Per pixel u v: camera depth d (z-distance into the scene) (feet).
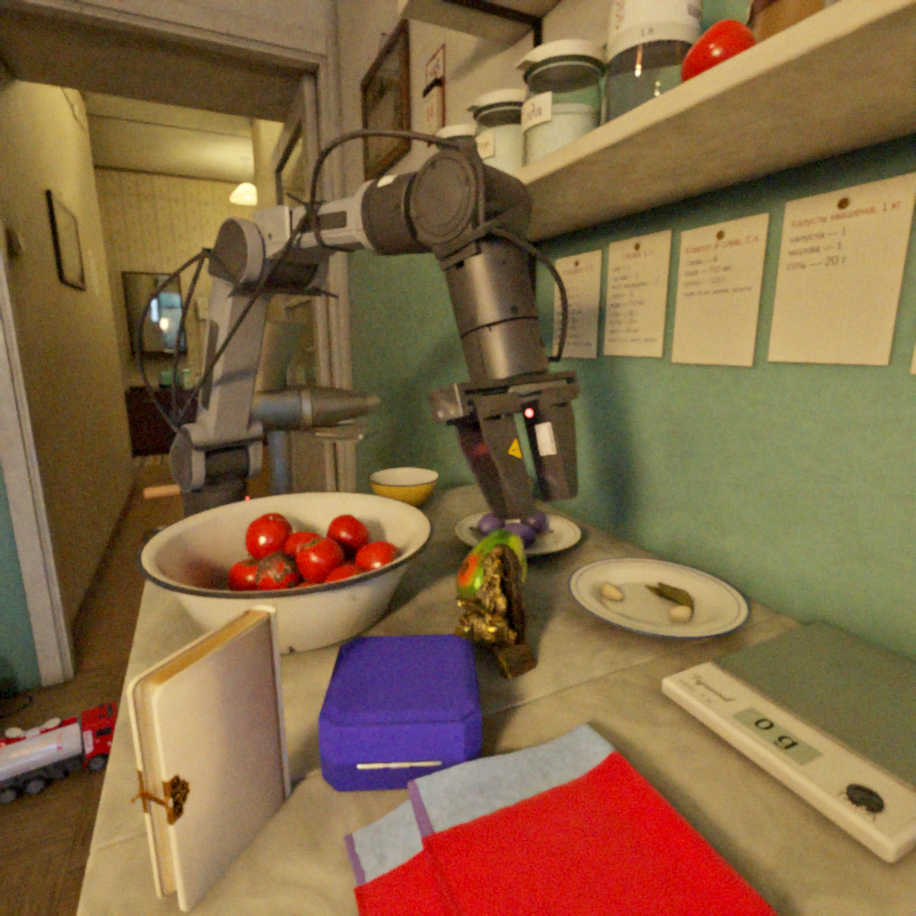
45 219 7.441
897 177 1.396
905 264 1.408
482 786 1.050
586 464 2.673
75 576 7.108
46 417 6.532
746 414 1.860
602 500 2.588
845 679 1.348
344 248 1.564
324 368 6.858
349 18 5.419
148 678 0.820
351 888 0.905
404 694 1.143
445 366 4.091
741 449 1.890
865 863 0.945
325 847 0.978
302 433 8.797
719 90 1.127
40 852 3.935
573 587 1.852
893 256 1.419
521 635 1.531
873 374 1.498
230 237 1.641
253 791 0.985
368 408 2.799
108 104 11.974
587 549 2.351
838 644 1.502
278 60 5.797
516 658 1.483
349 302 6.419
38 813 4.259
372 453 6.124
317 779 1.129
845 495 1.593
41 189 7.391
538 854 0.899
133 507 12.004
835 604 1.648
